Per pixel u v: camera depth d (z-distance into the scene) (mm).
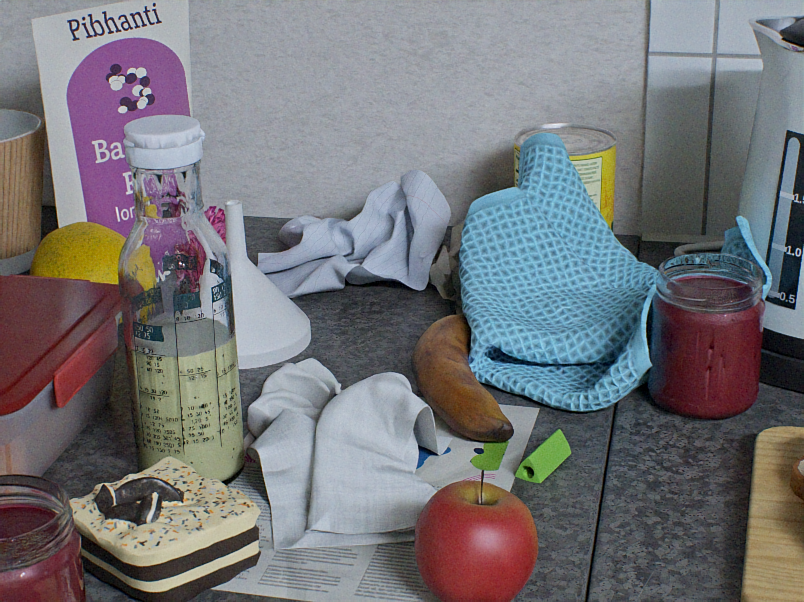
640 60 1221
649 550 835
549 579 811
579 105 1244
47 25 1114
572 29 1222
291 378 983
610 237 1131
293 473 880
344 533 850
